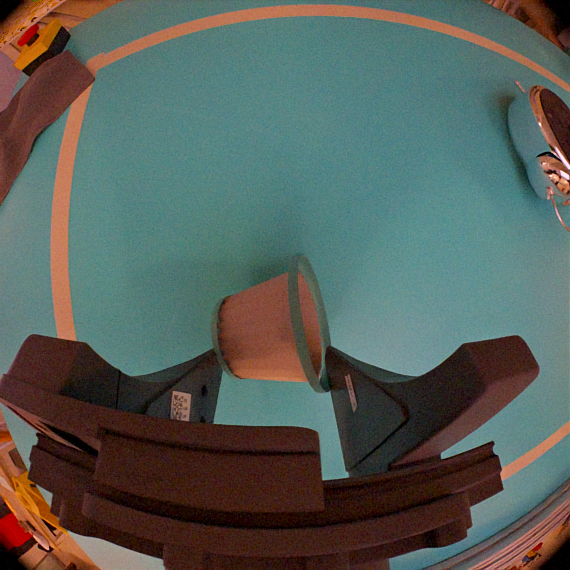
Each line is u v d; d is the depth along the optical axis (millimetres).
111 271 182
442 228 177
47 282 184
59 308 184
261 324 125
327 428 180
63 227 183
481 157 175
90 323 183
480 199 176
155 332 182
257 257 180
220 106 180
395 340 178
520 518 173
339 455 180
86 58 183
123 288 182
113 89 182
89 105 183
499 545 147
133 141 182
